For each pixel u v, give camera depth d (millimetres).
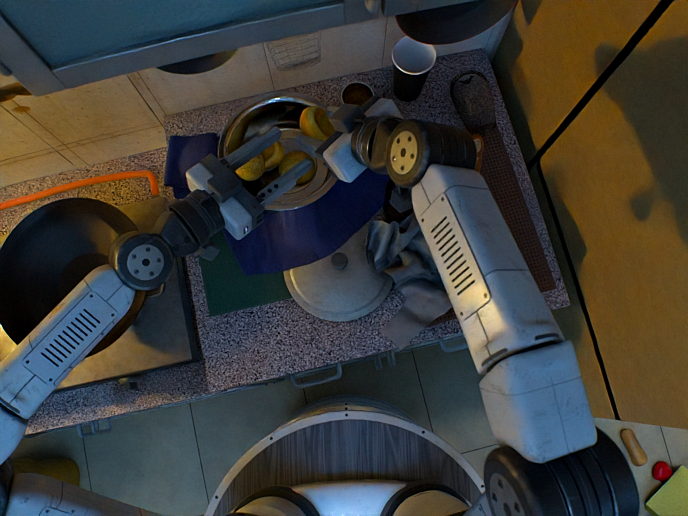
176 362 1145
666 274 819
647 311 894
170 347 1152
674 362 844
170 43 473
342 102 1154
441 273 523
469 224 500
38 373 628
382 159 606
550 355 440
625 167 866
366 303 1094
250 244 1134
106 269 665
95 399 1218
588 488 412
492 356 458
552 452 427
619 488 415
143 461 1850
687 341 799
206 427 1873
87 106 1104
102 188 1328
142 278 674
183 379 1226
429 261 1081
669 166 754
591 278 1069
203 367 1231
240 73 1128
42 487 646
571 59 948
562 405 436
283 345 1097
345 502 932
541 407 433
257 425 1873
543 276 1118
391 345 1094
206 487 1829
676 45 677
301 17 481
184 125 1205
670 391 871
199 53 497
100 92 1069
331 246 1105
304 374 1816
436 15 1026
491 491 475
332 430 1005
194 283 1127
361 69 1222
